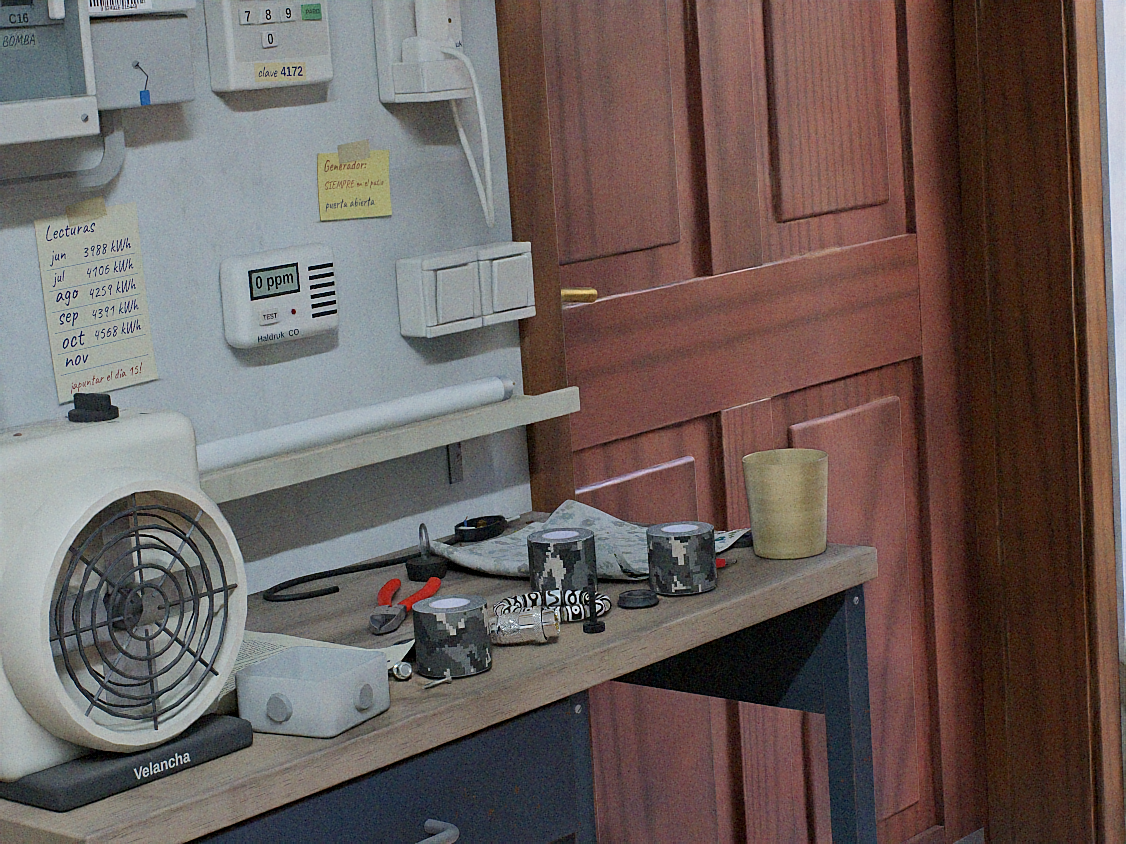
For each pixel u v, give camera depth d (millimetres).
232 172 2213
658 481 2942
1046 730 3450
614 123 2848
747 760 3096
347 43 2308
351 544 2347
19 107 1919
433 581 2183
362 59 2323
